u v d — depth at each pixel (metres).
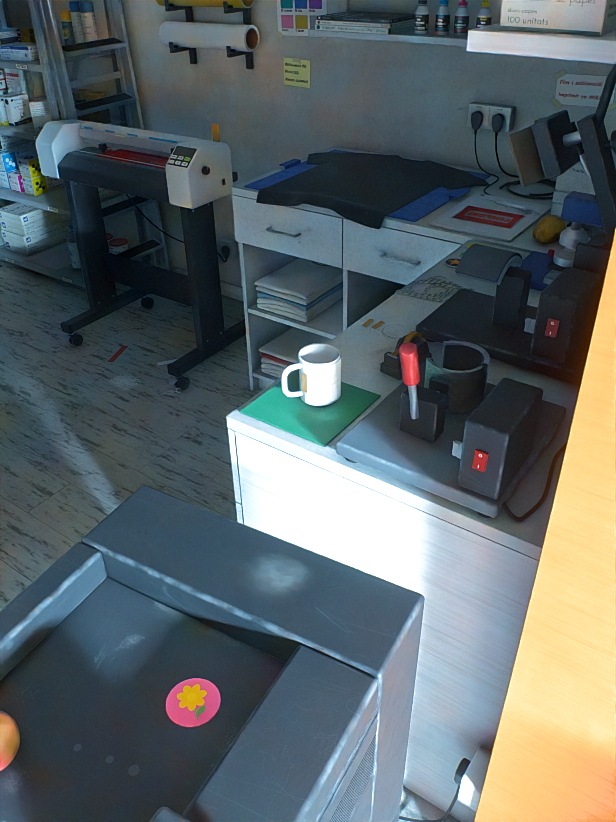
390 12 2.642
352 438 1.242
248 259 2.784
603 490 0.840
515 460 1.112
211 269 3.012
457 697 1.370
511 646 1.211
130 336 3.550
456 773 1.374
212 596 0.968
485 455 1.060
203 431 2.868
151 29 3.342
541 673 1.053
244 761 0.772
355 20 2.483
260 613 0.942
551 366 1.435
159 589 1.019
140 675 0.932
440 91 2.678
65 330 3.402
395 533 1.248
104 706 0.894
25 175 3.825
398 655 0.909
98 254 3.394
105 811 0.784
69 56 3.176
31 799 0.795
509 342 1.511
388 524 1.248
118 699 0.903
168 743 0.852
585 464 0.837
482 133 2.661
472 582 1.193
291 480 1.350
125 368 3.292
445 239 2.184
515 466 1.125
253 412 1.378
